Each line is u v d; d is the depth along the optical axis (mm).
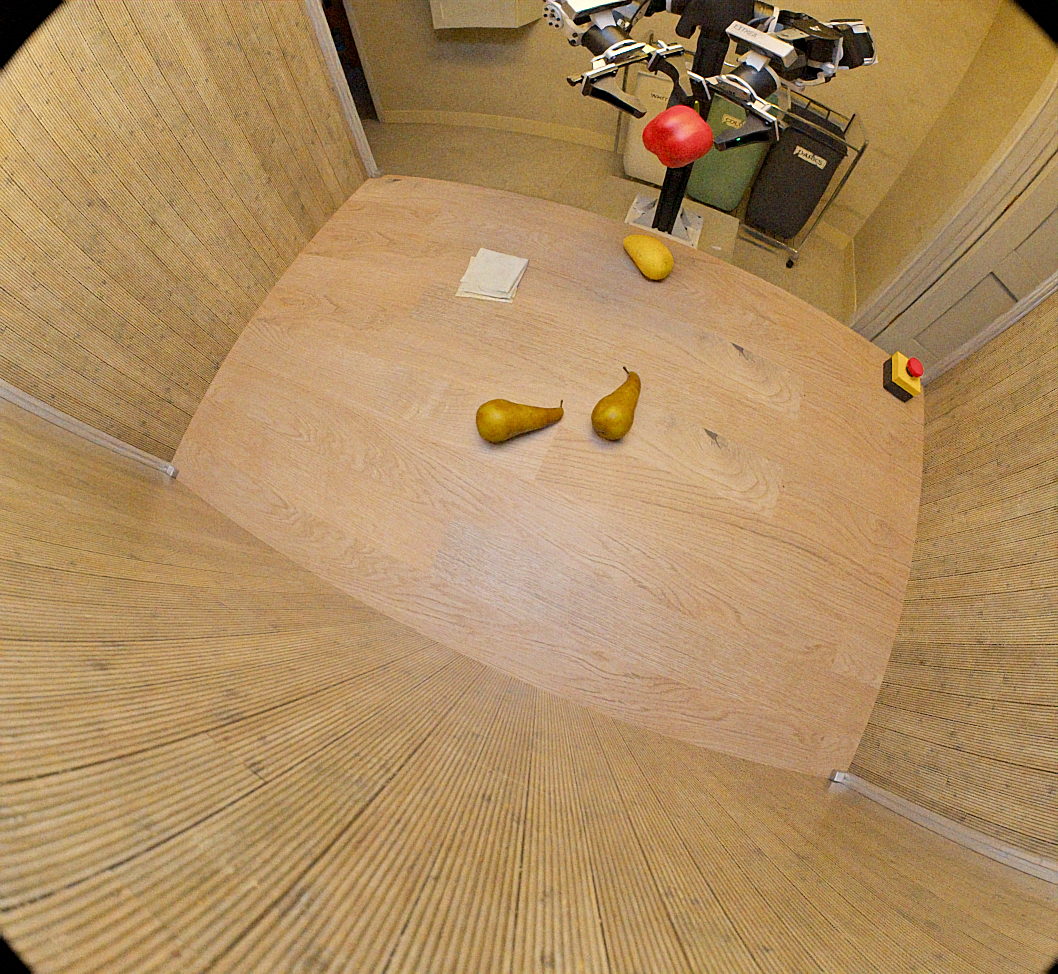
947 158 656
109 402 441
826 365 655
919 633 489
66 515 188
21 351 234
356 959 63
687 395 639
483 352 658
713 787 350
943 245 816
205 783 100
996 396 417
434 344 664
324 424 637
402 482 614
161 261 426
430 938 84
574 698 546
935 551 516
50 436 282
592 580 581
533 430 628
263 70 347
